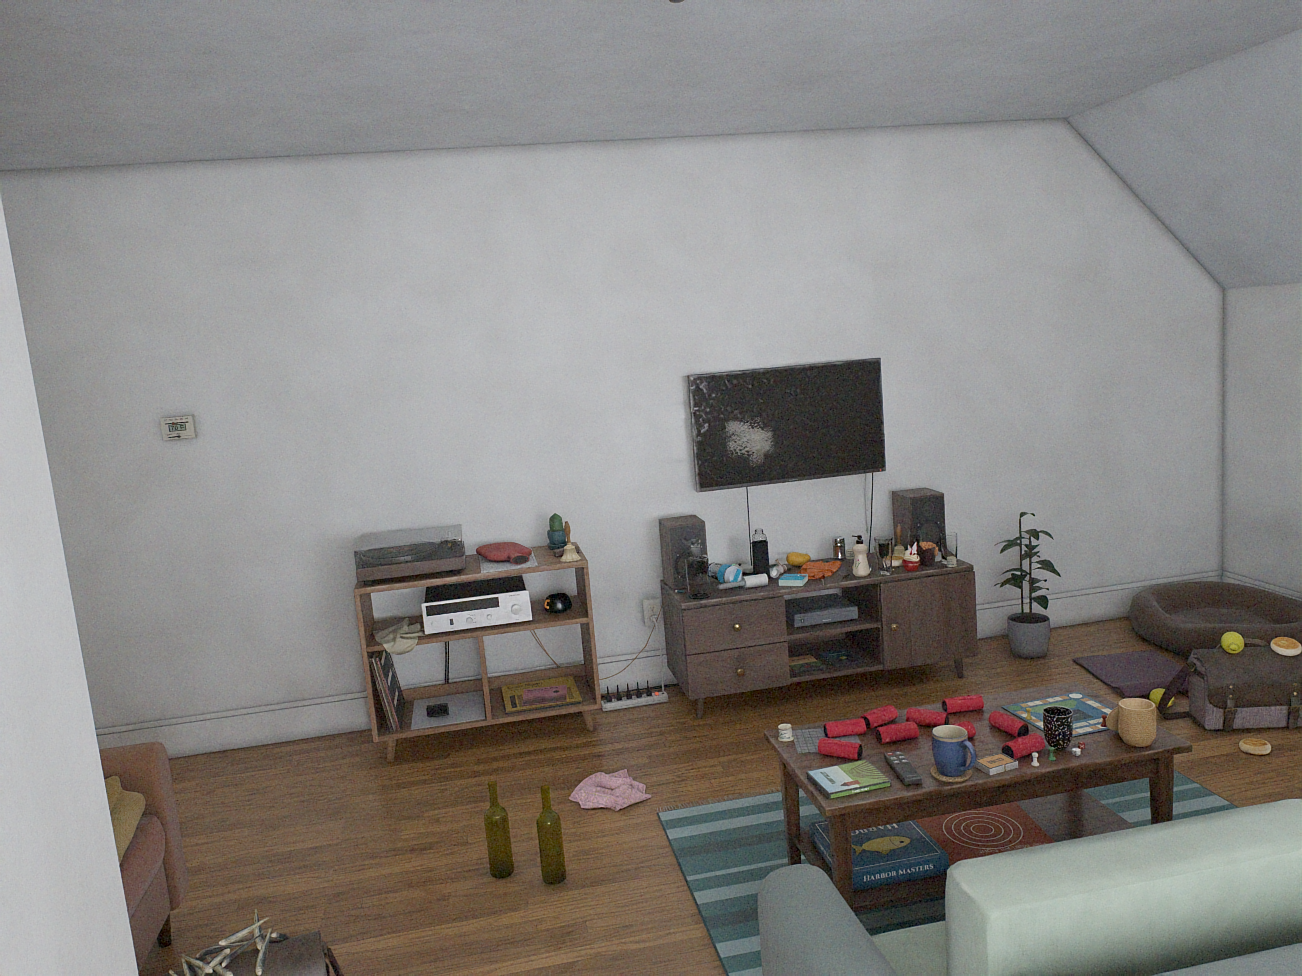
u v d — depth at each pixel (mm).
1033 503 4895
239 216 4043
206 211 4017
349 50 2710
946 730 2542
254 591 4252
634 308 4396
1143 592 4819
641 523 4533
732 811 3373
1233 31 3310
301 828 3525
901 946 1911
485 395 4324
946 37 3086
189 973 2222
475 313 4270
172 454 4117
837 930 1694
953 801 2500
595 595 4538
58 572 1237
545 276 4305
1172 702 3893
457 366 4286
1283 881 1442
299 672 4334
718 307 4466
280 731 4334
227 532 4199
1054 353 4807
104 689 4190
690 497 4560
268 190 4050
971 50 3270
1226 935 1441
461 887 3052
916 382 4693
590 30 2713
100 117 3190
